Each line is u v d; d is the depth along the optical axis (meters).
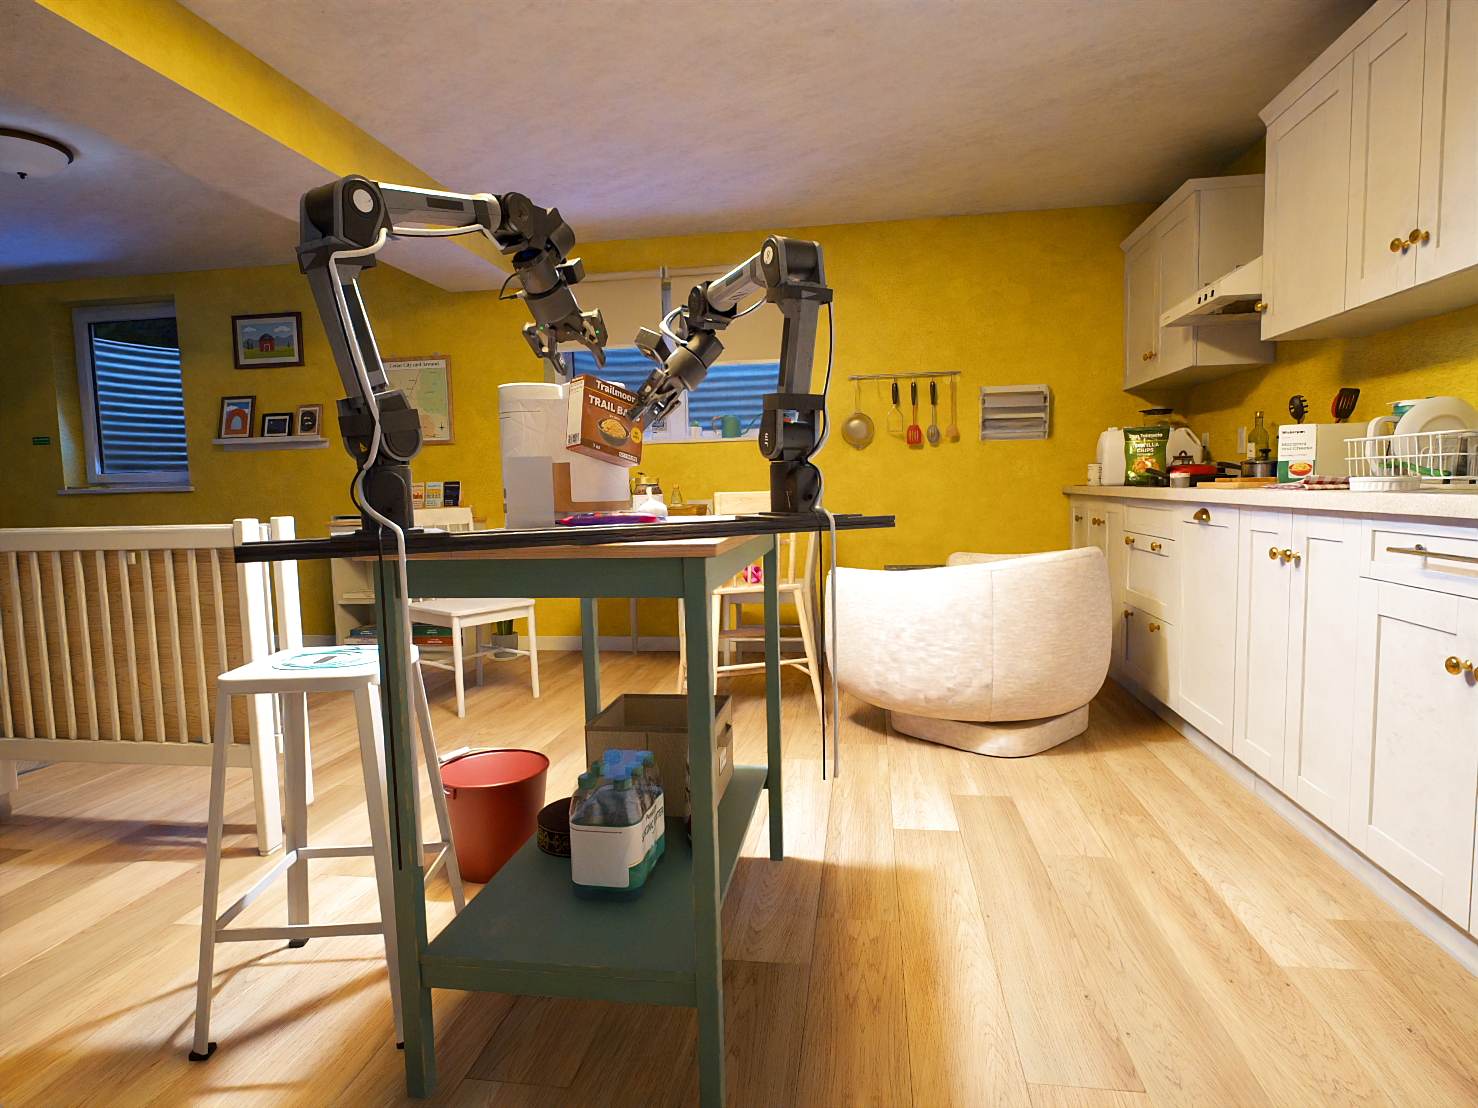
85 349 5.342
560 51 2.611
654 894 1.447
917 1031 1.428
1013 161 3.611
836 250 4.445
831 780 2.642
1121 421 4.307
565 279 1.314
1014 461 4.406
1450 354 2.324
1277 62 2.786
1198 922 1.752
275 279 4.949
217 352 5.051
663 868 1.545
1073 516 4.316
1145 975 1.571
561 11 2.391
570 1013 1.500
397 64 2.664
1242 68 2.822
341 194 0.971
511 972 1.257
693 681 1.166
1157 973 1.576
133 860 2.176
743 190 3.890
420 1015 1.282
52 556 2.208
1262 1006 1.470
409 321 4.846
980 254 4.337
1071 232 4.261
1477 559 1.372
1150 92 2.986
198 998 1.396
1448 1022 1.413
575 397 1.466
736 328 4.533
